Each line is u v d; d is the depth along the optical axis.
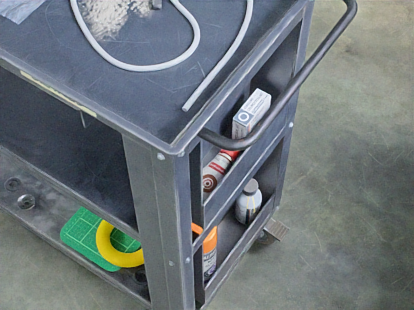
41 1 1.125
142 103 1.022
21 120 1.464
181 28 1.097
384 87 2.142
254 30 1.095
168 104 1.021
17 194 1.775
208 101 1.023
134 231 1.315
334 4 2.320
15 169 1.813
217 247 1.699
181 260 1.283
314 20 2.284
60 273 1.825
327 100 2.116
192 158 1.135
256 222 1.655
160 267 1.377
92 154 1.421
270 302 1.785
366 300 1.789
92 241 1.705
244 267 1.834
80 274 1.824
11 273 1.825
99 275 1.671
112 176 1.394
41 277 1.820
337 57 2.203
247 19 1.096
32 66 1.056
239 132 1.363
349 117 2.084
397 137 2.047
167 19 1.107
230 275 1.823
